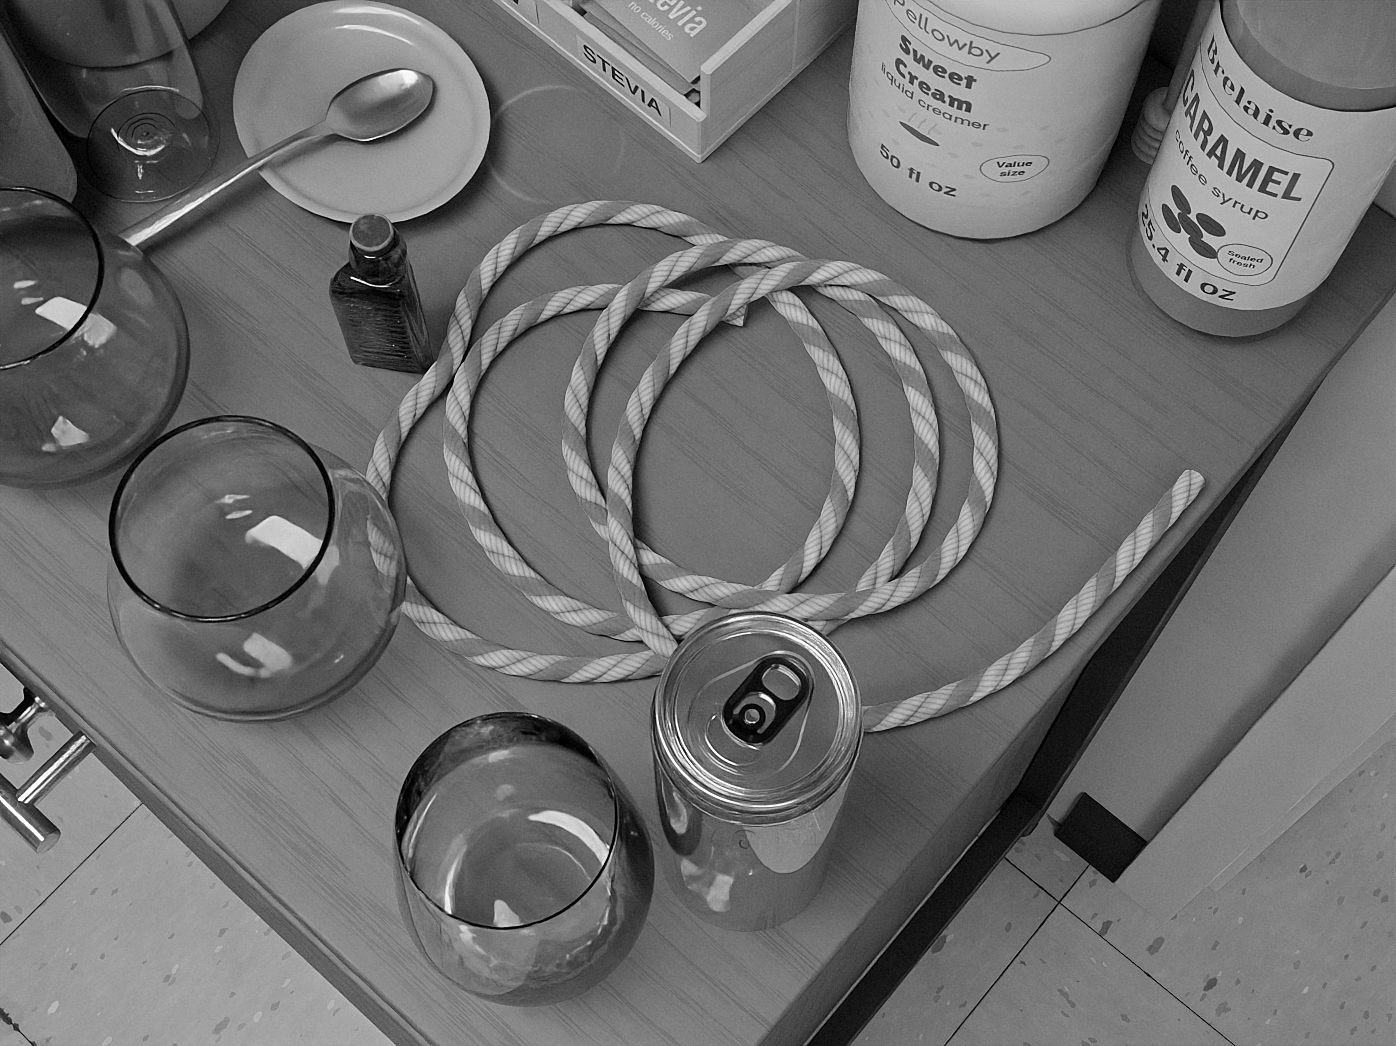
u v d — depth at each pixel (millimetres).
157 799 701
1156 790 1385
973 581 701
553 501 713
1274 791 1216
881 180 747
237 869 689
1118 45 653
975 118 679
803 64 782
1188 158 659
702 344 738
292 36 781
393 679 687
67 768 764
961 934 1549
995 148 693
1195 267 694
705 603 698
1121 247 754
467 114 769
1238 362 735
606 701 683
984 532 708
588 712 682
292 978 1536
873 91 710
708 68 721
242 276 750
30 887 1564
